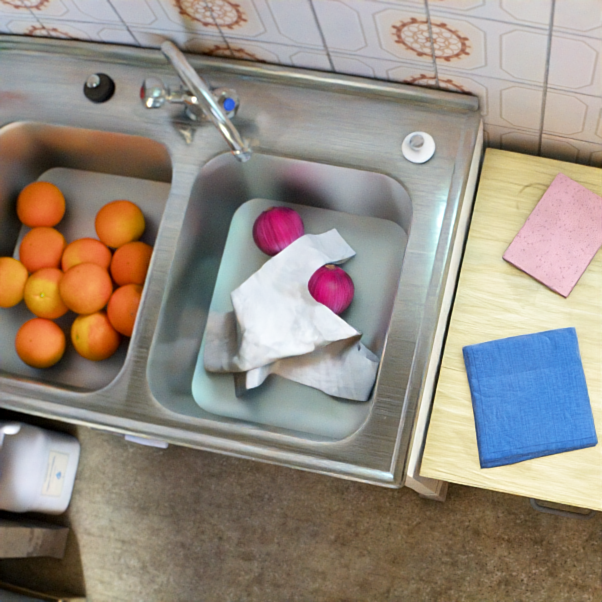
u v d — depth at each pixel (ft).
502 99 4.331
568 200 4.655
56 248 4.633
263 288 4.572
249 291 4.451
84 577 6.838
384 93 4.370
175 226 4.315
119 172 4.814
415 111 4.399
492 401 4.541
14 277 4.511
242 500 6.929
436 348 4.495
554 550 6.913
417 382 4.222
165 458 6.961
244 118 4.387
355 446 4.196
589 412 4.544
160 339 4.307
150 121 4.382
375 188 4.513
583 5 3.409
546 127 4.550
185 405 4.551
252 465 6.963
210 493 6.932
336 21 3.856
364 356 4.763
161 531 6.891
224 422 4.216
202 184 4.421
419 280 4.295
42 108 4.389
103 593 6.826
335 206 4.796
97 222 4.613
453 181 4.347
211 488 6.937
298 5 3.766
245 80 4.413
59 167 4.845
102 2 3.942
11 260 4.542
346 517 6.924
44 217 4.654
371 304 4.806
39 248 4.584
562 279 4.604
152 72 4.416
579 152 4.765
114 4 3.951
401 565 6.885
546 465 4.525
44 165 4.805
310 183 4.589
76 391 4.234
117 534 6.883
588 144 4.645
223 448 4.174
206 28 4.084
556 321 4.614
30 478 6.227
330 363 4.726
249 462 6.966
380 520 6.925
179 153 4.362
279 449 4.190
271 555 6.881
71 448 6.811
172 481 6.940
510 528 6.929
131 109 4.390
